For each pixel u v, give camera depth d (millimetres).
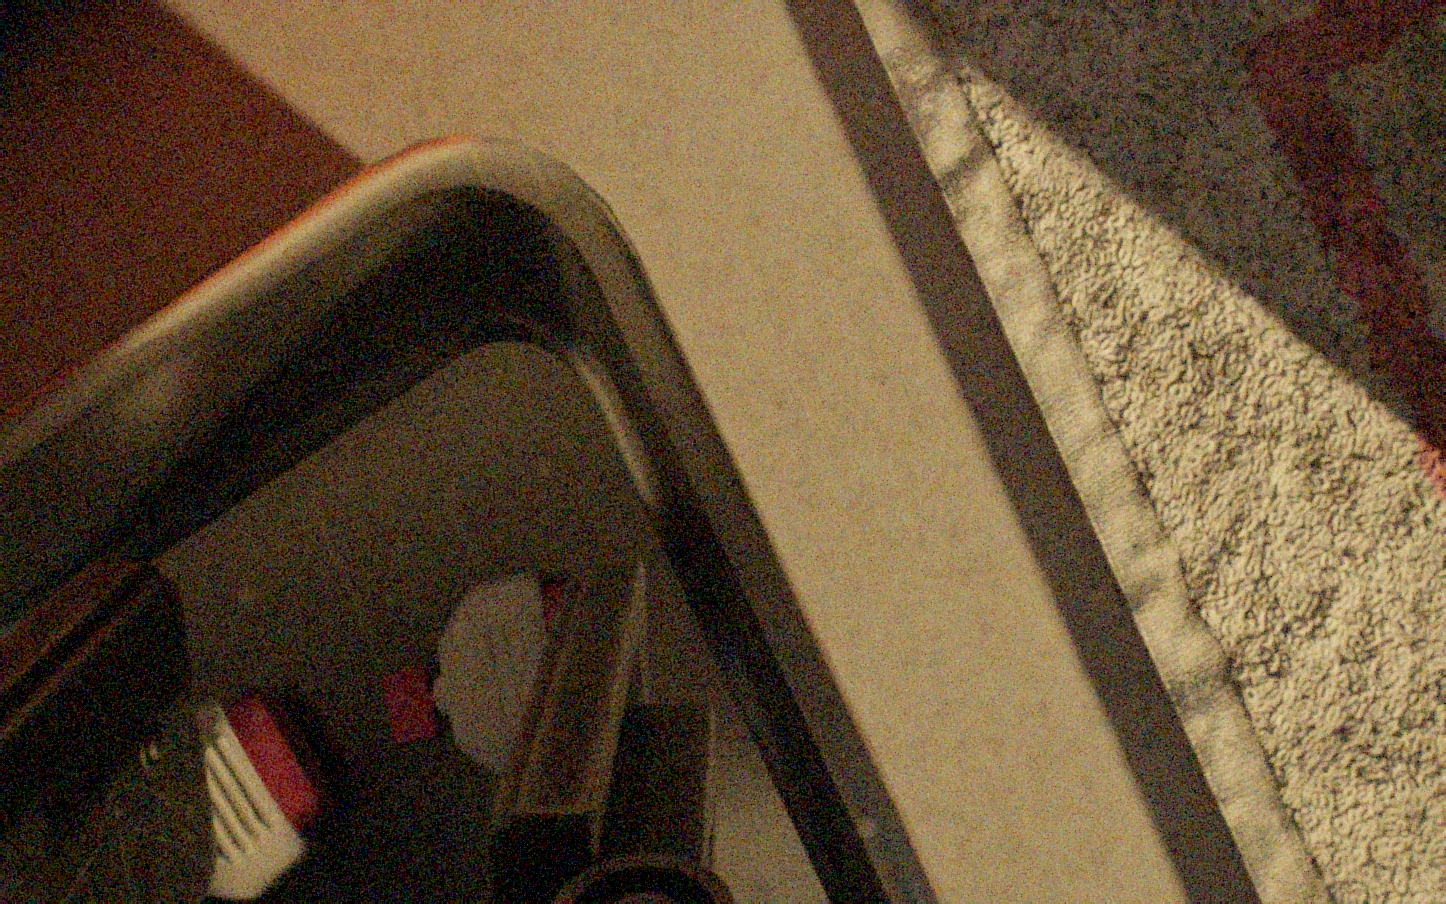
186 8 213
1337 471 198
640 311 167
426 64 211
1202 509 199
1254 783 197
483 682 192
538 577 196
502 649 191
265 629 208
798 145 208
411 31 211
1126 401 200
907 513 205
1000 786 203
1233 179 200
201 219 211
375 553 207
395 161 170
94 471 184
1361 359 198
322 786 197
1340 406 198
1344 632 197
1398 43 200
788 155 208
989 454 205
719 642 204
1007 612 204
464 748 195
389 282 185
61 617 104
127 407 174
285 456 208
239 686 208
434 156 169
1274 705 197
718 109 208
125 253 212
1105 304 200
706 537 177
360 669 207
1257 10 201
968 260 205
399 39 211
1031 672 203
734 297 207
